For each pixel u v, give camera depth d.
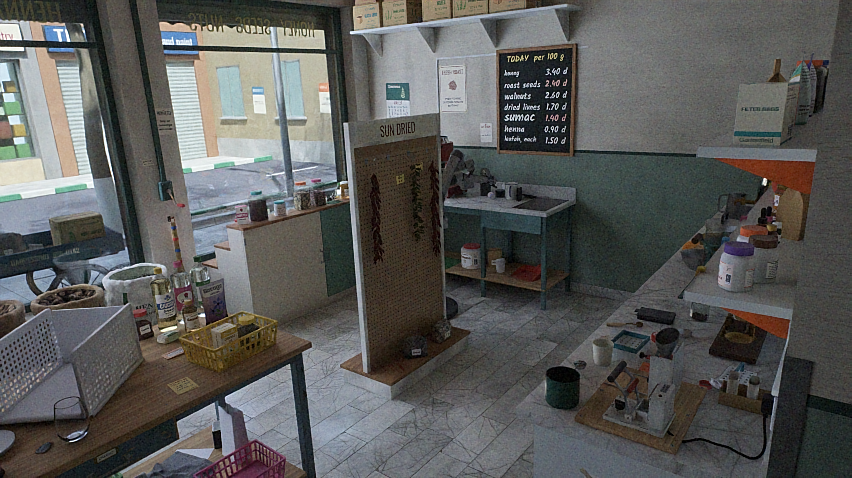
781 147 1.089
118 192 4.285
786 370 1.011
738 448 1.381
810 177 1.119
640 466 1.418
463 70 5.038
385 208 3.343
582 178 4.612
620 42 4.175
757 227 1.357
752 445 1.390
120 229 7.182
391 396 3.324
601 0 4.184
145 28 3.921
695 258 2.583
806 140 1.179
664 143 4.161
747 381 1.646
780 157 1.075
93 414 1.822
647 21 4.029
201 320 2.568
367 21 5.220
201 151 16.523
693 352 1.866
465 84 5.060
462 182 4.893
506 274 4.872
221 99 16.131
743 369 1.699
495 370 3.621
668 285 2.469
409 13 4.960
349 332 4.280
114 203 7.093
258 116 15.308
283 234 4.337
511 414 3.135
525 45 4.630
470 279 5.321
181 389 1.969
